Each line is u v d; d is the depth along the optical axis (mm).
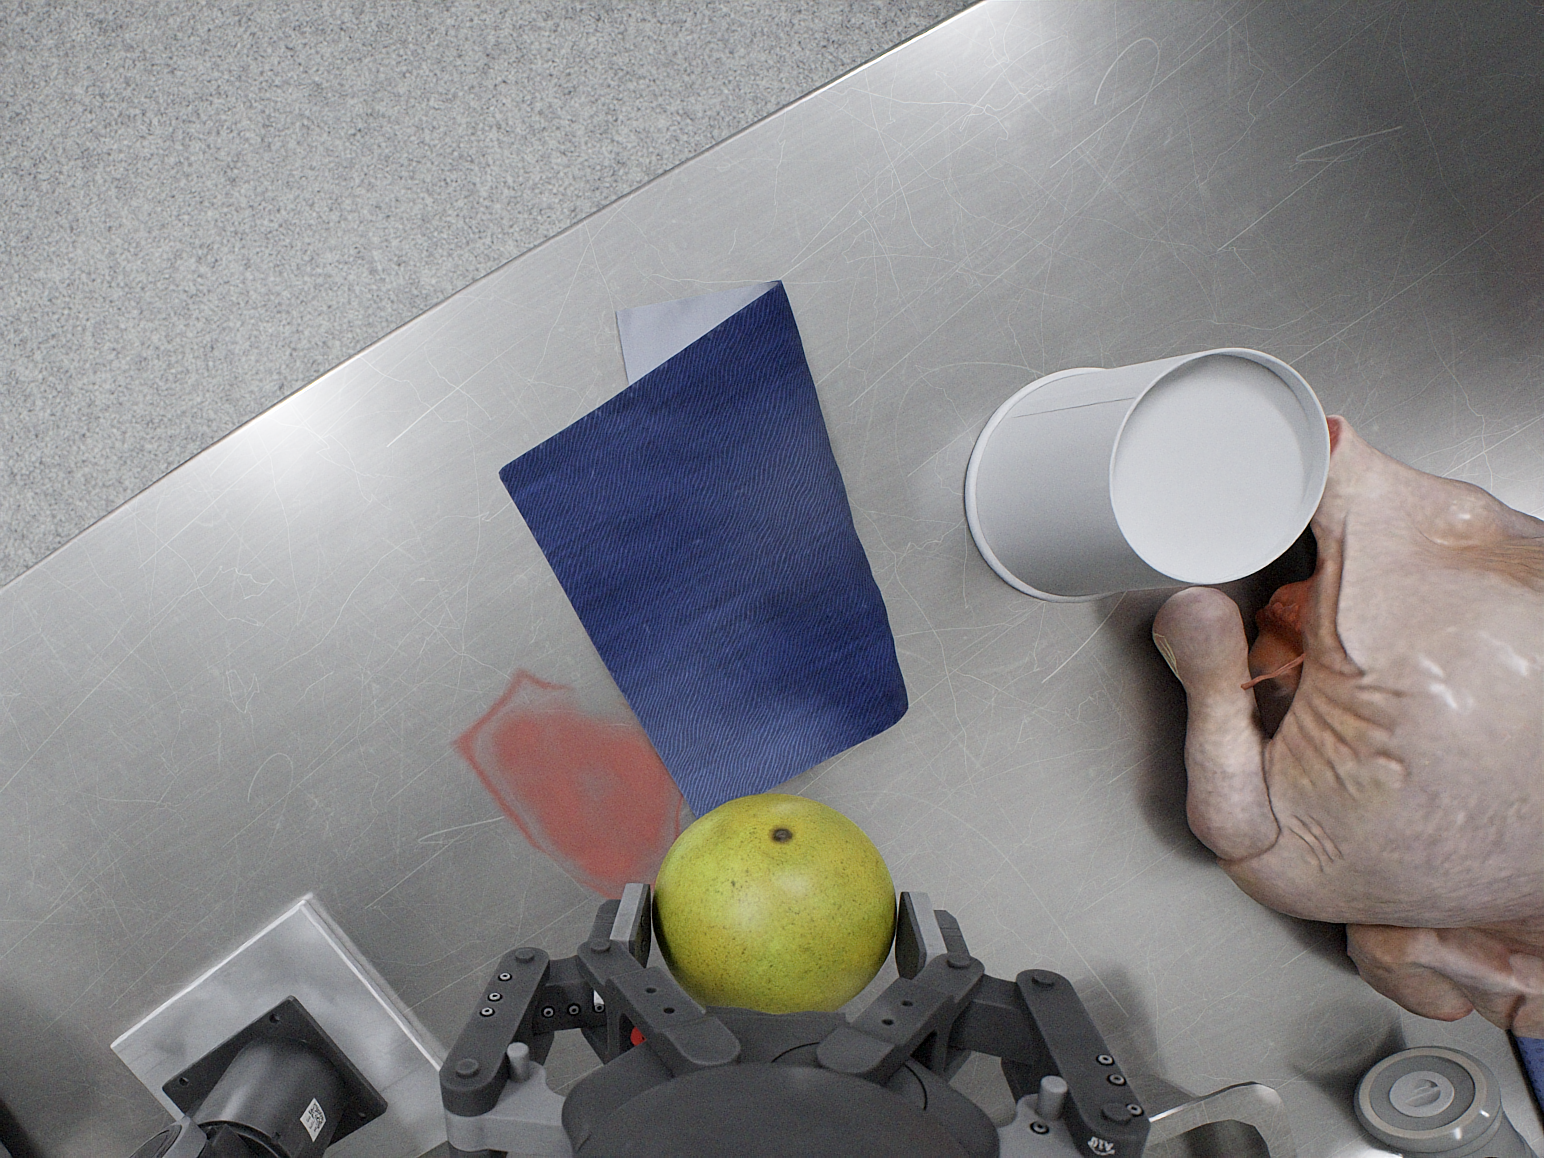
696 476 381
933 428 370
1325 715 320
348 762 445
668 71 1051
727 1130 133
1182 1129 380
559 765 432
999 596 386
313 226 1153
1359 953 373
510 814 442
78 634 442
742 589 394
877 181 345
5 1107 534
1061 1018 187
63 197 1174
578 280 371
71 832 474
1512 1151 380
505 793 440
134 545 426
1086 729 398
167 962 489
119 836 471
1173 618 355
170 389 1236
